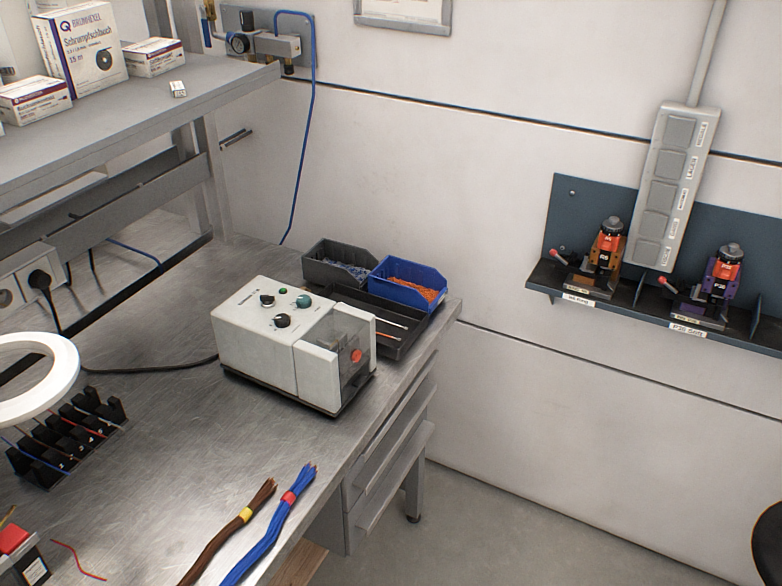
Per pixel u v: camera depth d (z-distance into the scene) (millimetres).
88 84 1267
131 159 2195
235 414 1290
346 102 1666
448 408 2100
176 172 1593
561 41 1338
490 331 1849
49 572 784
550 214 1554
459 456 2203
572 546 2020
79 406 1238
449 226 1718
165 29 1542
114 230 1470
